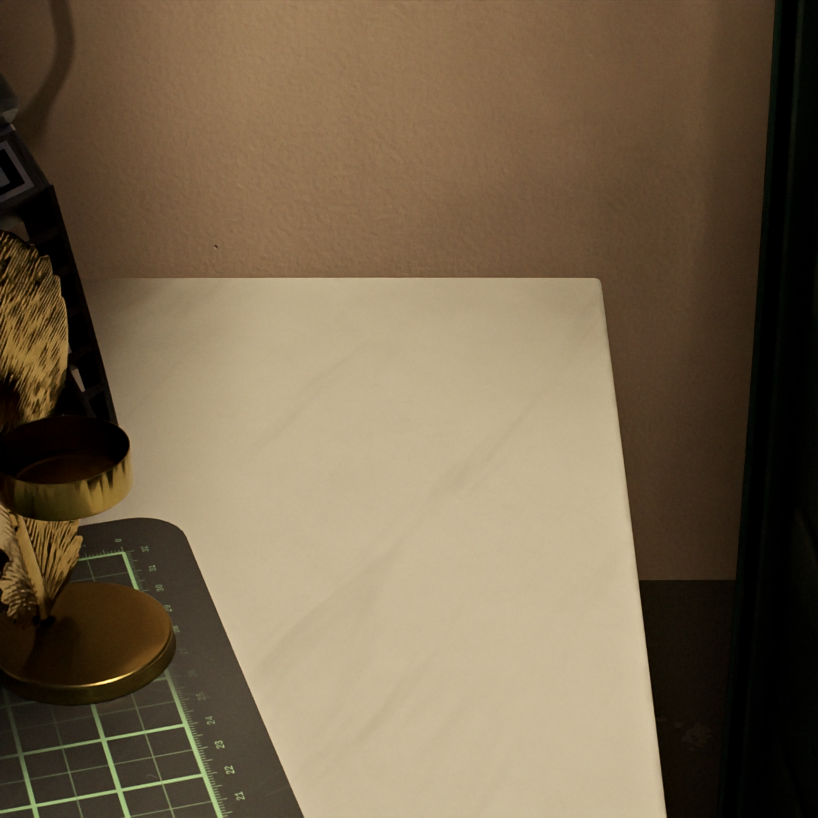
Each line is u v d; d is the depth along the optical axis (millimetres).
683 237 996
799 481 1036
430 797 605
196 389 823
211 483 760
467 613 689
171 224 990
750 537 1098
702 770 1148
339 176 980
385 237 995
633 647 672
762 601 1092
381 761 620
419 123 967
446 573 710
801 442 1029
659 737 1137
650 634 1104
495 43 949
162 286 905
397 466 772
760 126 969
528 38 948
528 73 956
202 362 843
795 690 1057
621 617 687
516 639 676
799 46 948
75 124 965
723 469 1057
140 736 625
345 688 652
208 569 711
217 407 811
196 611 684
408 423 800
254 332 867
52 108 961
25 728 627
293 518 740
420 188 983
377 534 731
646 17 944
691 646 1108
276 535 730
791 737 1069
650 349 1024
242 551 721
